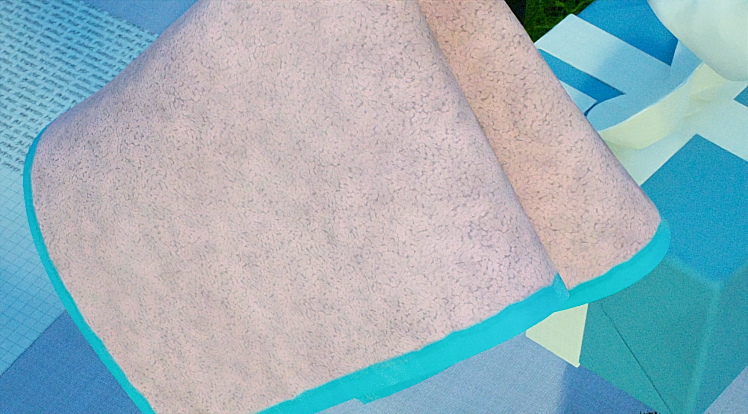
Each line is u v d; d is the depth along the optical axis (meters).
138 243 0.537
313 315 0.513
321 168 0.483
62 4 1.011
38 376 0.844
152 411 0.581
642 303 0.658
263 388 0.544
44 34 0.995
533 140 0.496
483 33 0.485
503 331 0.473
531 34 2.128
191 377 0.559
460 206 0.471
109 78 0.974
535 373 0.855
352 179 0.478
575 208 0.502
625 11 0.724
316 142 0.481
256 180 0.499
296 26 0.471
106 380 0.843
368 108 0.470
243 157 0.497
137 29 1.000
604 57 0.705
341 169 0.479
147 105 0.513
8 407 0.831
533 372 0.855
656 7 0.391
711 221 0.651
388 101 0.468
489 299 0.472
